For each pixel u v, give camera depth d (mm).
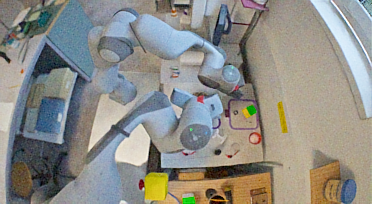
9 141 563
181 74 1028
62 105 1251
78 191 208
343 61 319
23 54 800
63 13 1080
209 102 436
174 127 361
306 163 490
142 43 419
